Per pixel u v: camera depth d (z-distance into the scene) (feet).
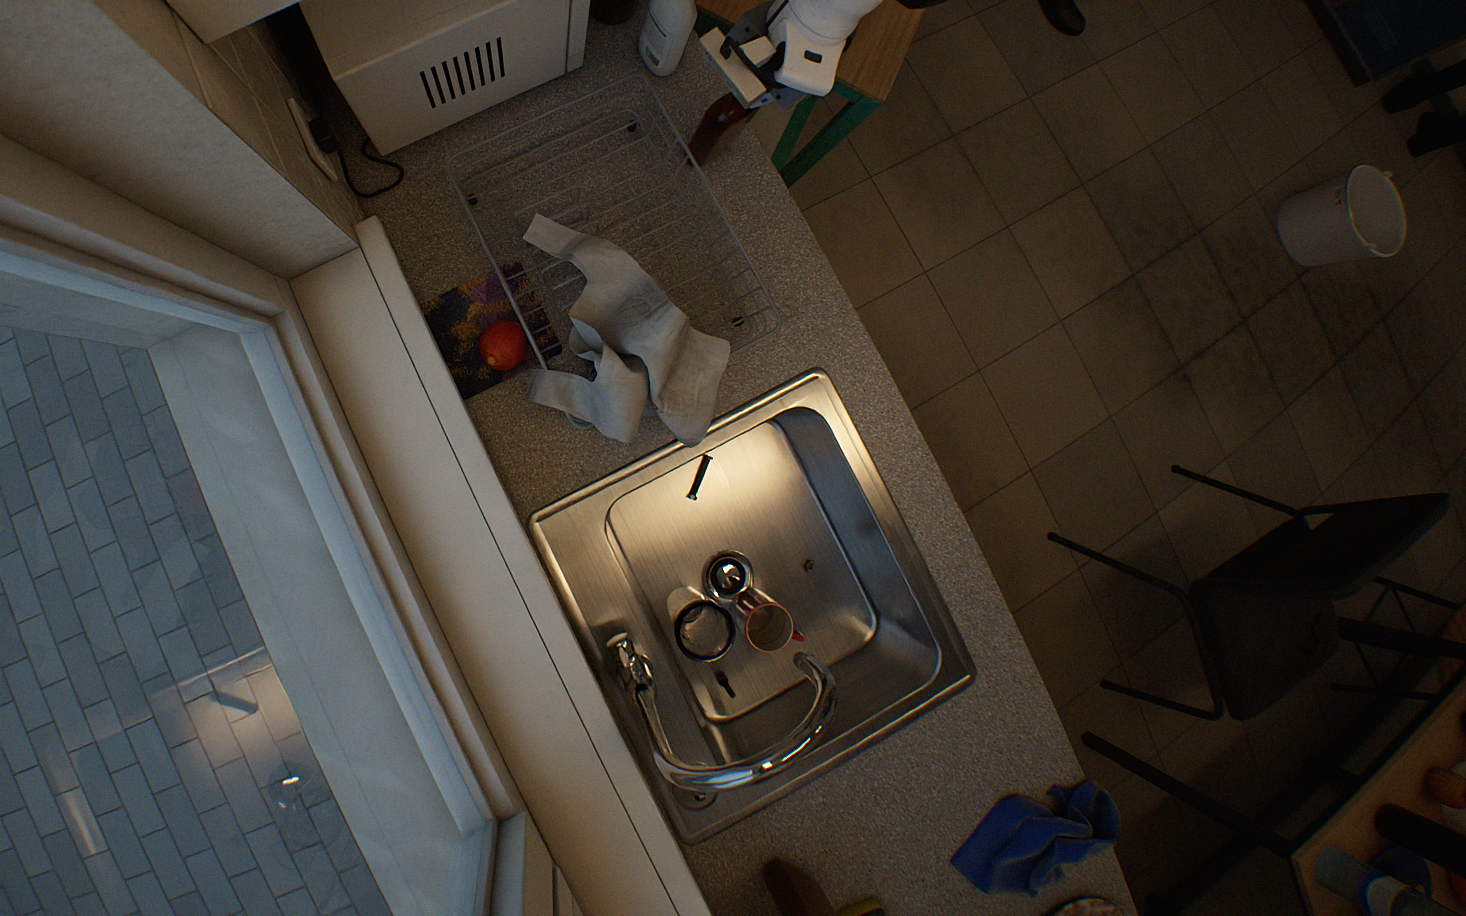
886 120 6.677
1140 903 5.243
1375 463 5.966
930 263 6.411
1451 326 6.224
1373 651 5.591
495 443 3.230
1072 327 6.285
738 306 3.338
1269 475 5.982
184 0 1.508
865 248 6.442
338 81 2.633
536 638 2.479
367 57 2.628
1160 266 6.389
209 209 1.884
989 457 6.075
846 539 3.566
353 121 3.526
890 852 2.863
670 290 3.355
